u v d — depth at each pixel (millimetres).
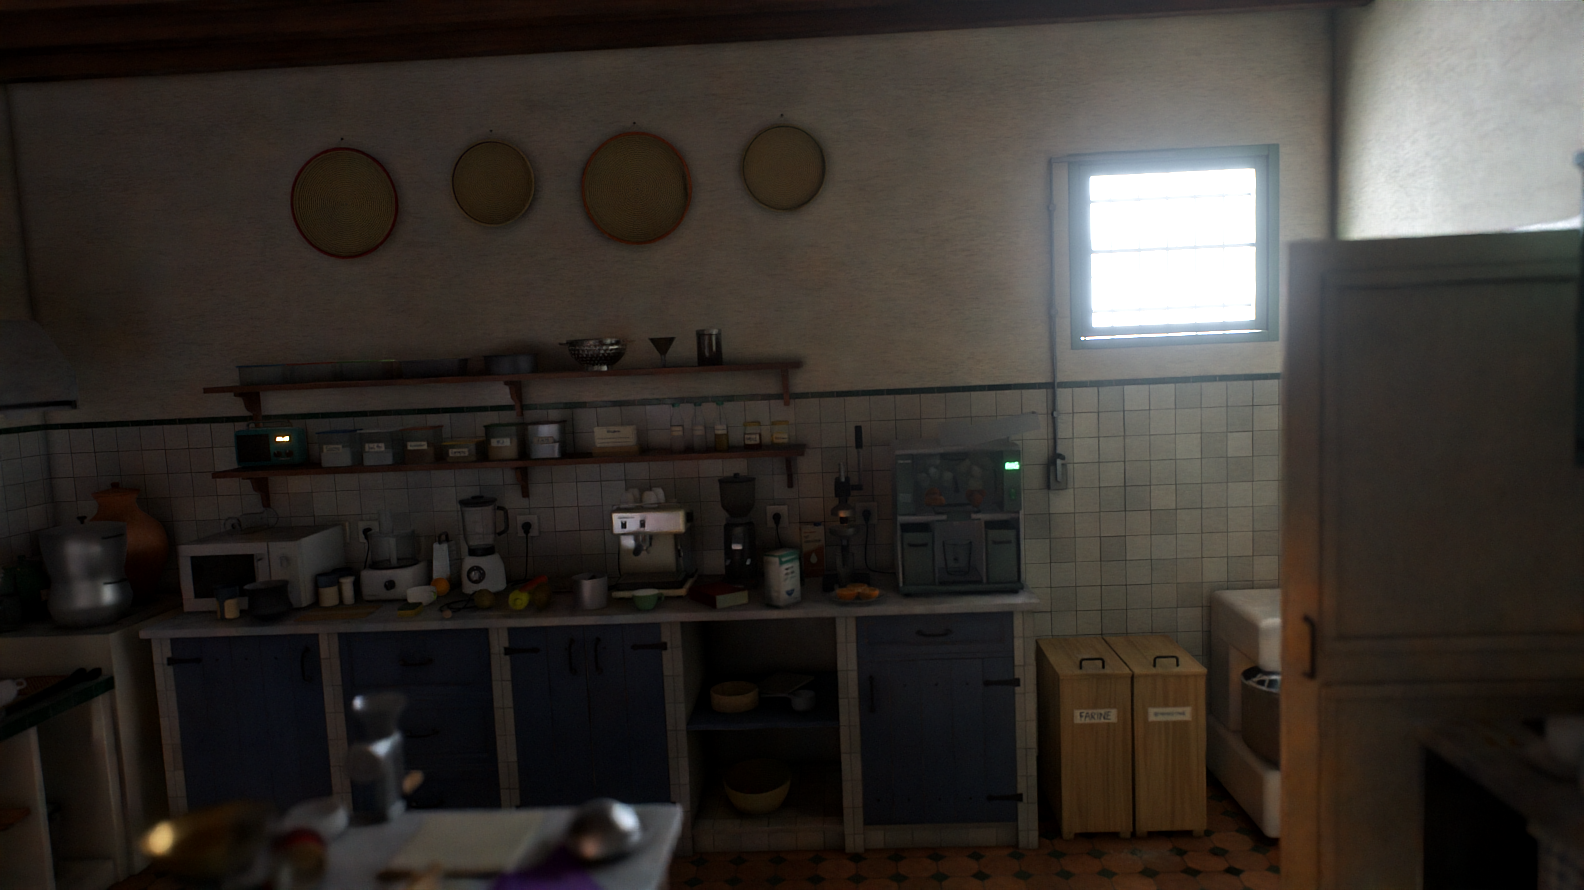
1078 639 4102
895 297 4132
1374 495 2529
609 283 4173
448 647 3737
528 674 3727
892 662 3668
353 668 3759
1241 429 4126
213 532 4340
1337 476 2521
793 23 3736
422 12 3440
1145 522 4178
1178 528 4175
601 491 4256
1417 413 2502
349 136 4157
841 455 4201
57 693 3542
